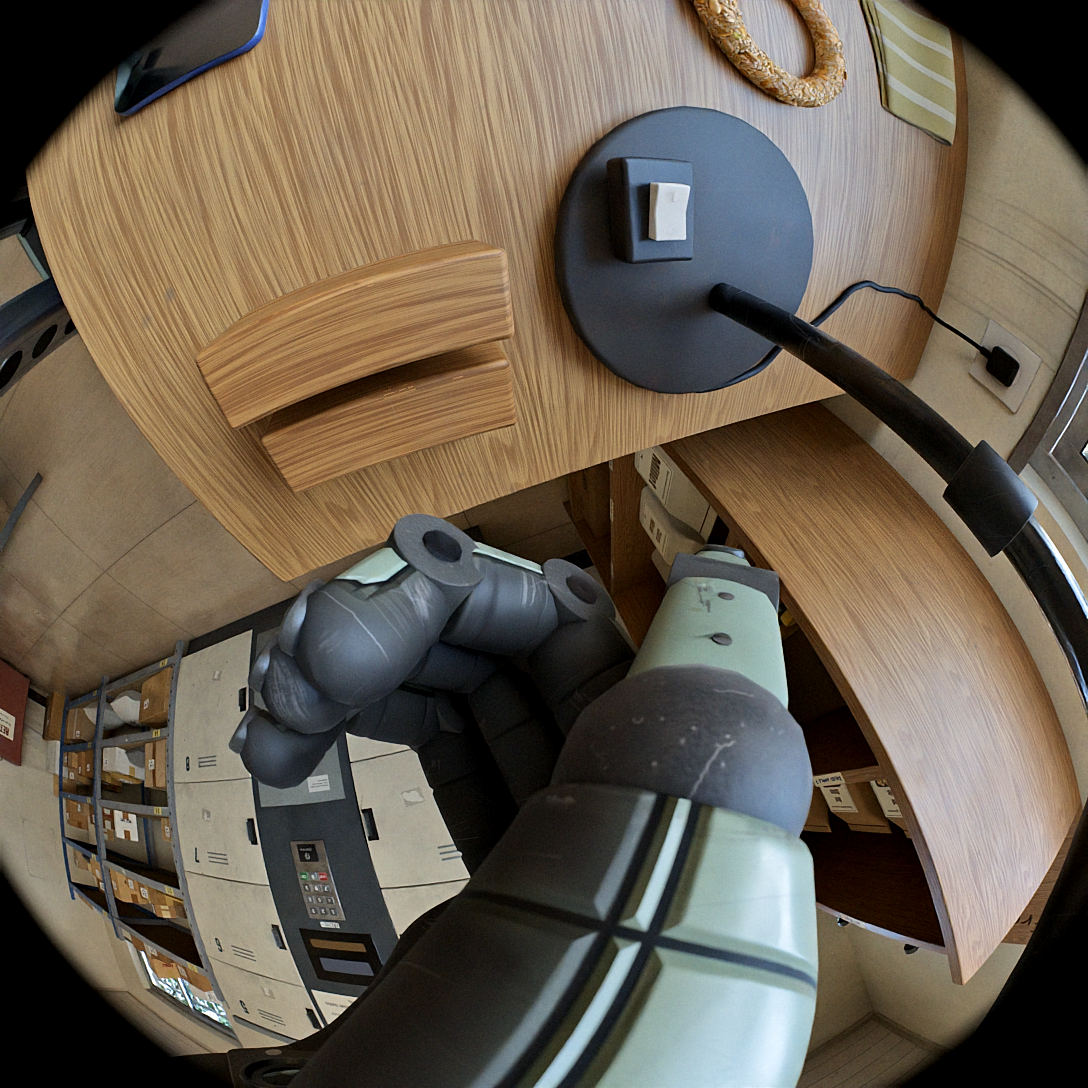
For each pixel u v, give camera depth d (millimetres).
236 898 506
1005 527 56
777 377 250
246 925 443
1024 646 202
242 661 1093
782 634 495
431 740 66
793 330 123
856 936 479
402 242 116
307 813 758
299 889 590
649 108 87
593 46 56
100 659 959
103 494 587
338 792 807
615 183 102
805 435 464
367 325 93
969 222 119
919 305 220
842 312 212
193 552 938
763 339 199
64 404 333
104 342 65
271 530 196
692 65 64
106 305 54
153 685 1057
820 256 168
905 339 256
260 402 94
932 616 273
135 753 824
